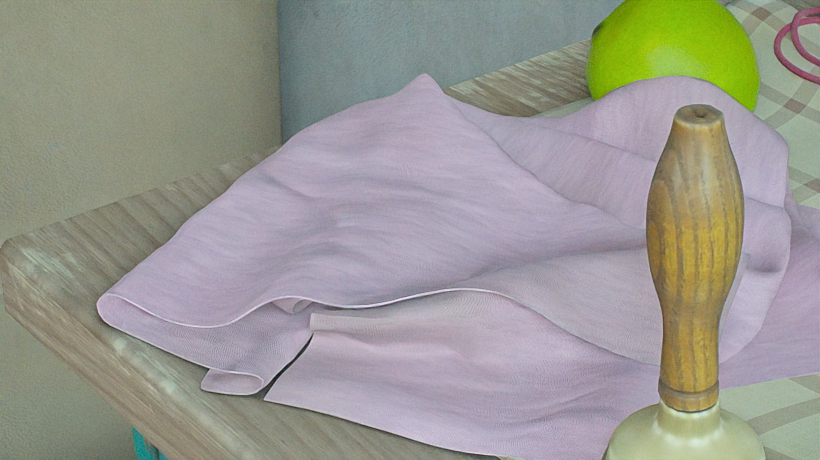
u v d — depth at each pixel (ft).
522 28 4.433
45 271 2.444
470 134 2.613
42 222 5.057
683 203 1.663
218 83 5.230
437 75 4.757
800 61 2.947
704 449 1.800
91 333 2.350
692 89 2.546
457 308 2.210
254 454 2.125
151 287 2.367
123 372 2.310
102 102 5.022
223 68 5.220
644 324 2.228
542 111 2.824
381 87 4.971
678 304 1.723
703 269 1.690
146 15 4.997
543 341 2.258
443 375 2.229
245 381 2.232
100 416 5.446
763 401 2.205
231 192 2.557
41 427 5.330
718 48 2.590
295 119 5.361
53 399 5.317
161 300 2.356
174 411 2.228
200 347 2.290
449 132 2.615
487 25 4.534
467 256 2.414
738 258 1.711
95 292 2.402
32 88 4.873
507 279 2.227
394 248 2.389
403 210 2.470
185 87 5.167
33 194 5.004
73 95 4.958
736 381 2.230
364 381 2.225
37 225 5.051
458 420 2.153
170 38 5.073
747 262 2.302
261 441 2.142
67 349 2.426
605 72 2.621
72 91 4.951
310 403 2.191
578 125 2.634
